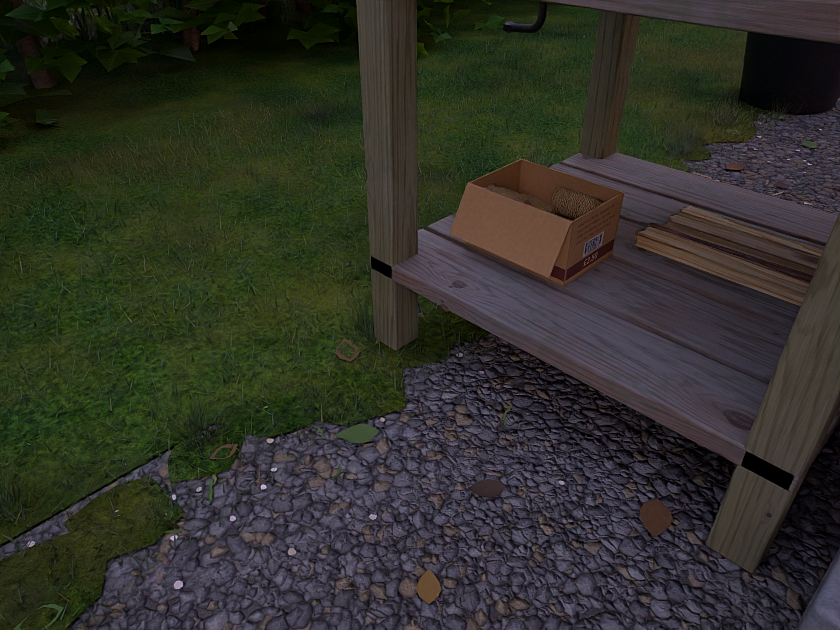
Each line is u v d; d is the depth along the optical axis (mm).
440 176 1206
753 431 486
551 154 1290
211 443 664
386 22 575
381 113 627
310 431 680
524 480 626
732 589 535
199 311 854
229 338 806
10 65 1237
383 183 669
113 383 739
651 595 531
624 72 904
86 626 513
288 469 639
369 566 552
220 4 1762
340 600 528
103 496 611
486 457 650
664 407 534
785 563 555
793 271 683
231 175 1212
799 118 1451
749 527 525
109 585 541
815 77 1409
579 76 1727
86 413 700
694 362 579
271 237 1017
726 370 570
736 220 799
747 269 681
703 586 537
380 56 596
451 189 1160
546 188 758
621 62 887
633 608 522
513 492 615
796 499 609
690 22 400
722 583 540
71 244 1000
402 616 516
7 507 602
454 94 1610
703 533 578
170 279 918
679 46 1966
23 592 534
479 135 1378
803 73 1408
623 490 616
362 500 608
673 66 1794
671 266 712
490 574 546
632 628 509
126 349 789
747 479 507
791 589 536
